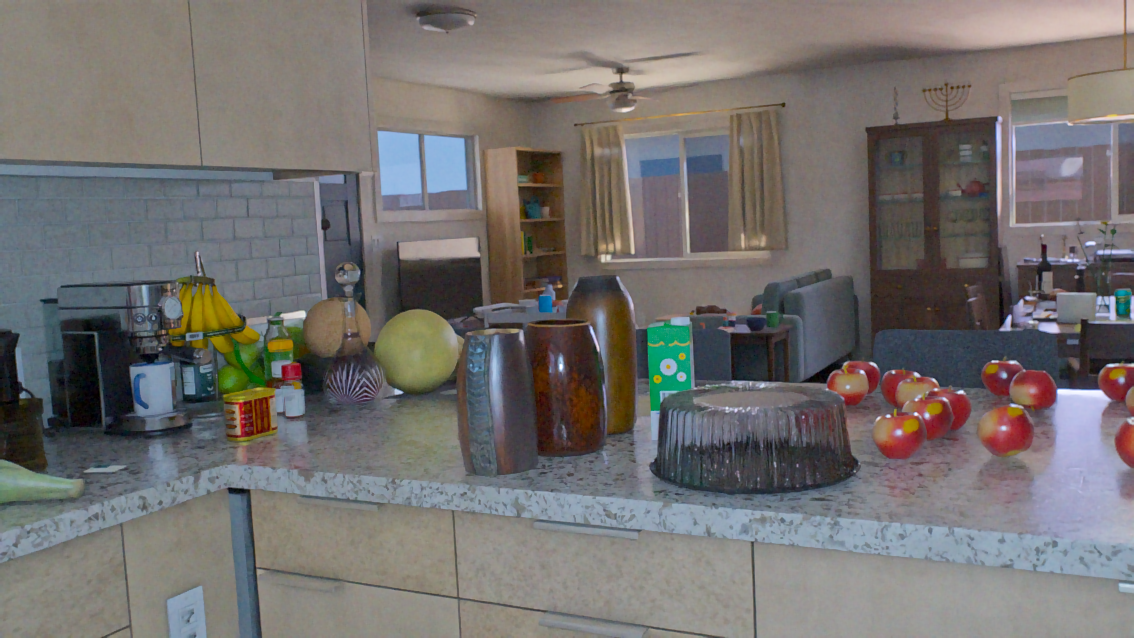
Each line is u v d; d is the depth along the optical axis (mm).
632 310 1787
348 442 1820
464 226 8646
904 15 6182
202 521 1683
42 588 1428
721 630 1342
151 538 1593
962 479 1375
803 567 1281
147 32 1927
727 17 5971
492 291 8980
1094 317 4272
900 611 1231
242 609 2583
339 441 1832
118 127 1870
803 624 1289
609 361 1752
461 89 8502
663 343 1693
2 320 2009
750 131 8599
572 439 1610
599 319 1749
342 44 2424
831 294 7492
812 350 6983
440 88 8332
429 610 1562
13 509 1466
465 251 8308
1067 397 1906
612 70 7745
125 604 1550
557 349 1604
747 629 1325
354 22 2463
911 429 1473
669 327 1689
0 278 2007
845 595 1260
